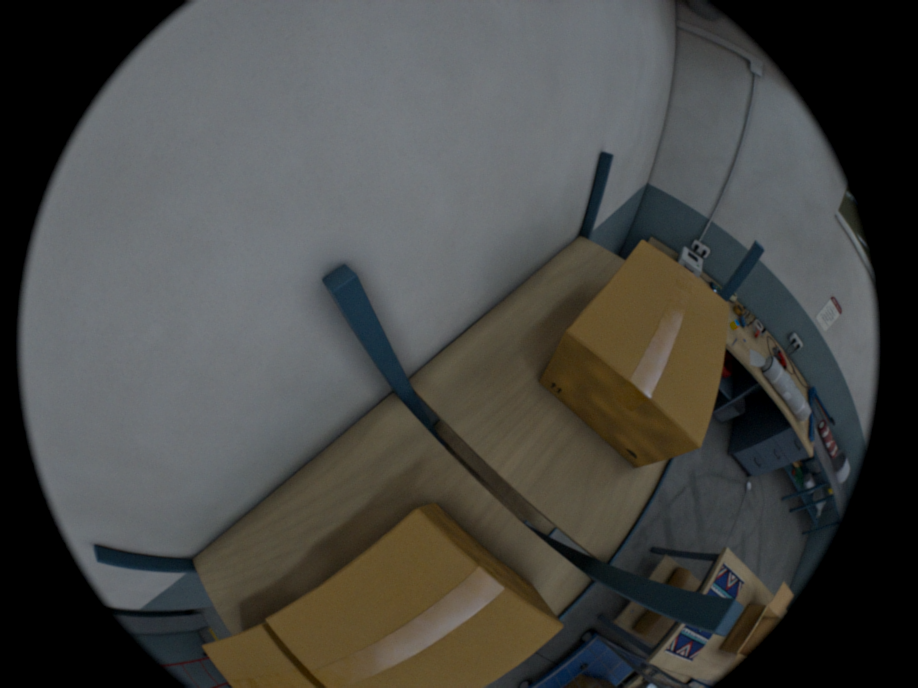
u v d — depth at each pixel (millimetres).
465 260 461
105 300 79
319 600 192
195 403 215
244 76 78
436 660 145
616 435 402
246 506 389
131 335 117
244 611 236
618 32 208
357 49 119
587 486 401
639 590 162
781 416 770
